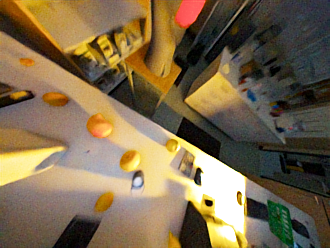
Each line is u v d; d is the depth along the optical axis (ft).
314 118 6.153
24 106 0.857
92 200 0.922
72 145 0.948
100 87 3.296
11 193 0.720
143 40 3.765
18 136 0.699
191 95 4.698
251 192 2.263
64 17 1.737
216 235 0.974
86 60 2.247
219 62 3.375
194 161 1.598
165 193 1.278
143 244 1.031
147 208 1.132
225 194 1.824
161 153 1.390
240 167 7.116
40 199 0.777
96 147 1.038
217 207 1.652
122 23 2.354
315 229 3.807
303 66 6.713
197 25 7.559
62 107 0.982
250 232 1.906
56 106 0.961
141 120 1.364
